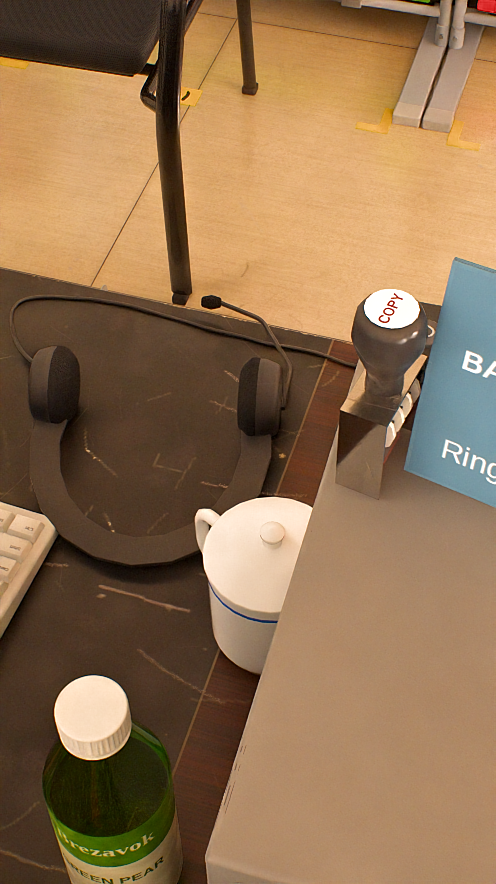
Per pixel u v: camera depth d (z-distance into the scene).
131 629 0.885
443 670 0.502
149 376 1.028
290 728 0.487
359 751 0.481
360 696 0.495
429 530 0.543
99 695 0.603
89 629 0.885
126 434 0.992
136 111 2.454
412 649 0.508
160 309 1.074
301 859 0.456
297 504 0.828
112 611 0.894
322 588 0.526
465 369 0.517
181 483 0.962
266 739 0.485
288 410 1.004
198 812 0.803
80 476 0.967
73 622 0.889
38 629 0.886
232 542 0.802
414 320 0.492
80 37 1.847
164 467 0.971
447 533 0.542
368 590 0.525
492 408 0.521
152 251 2.213
